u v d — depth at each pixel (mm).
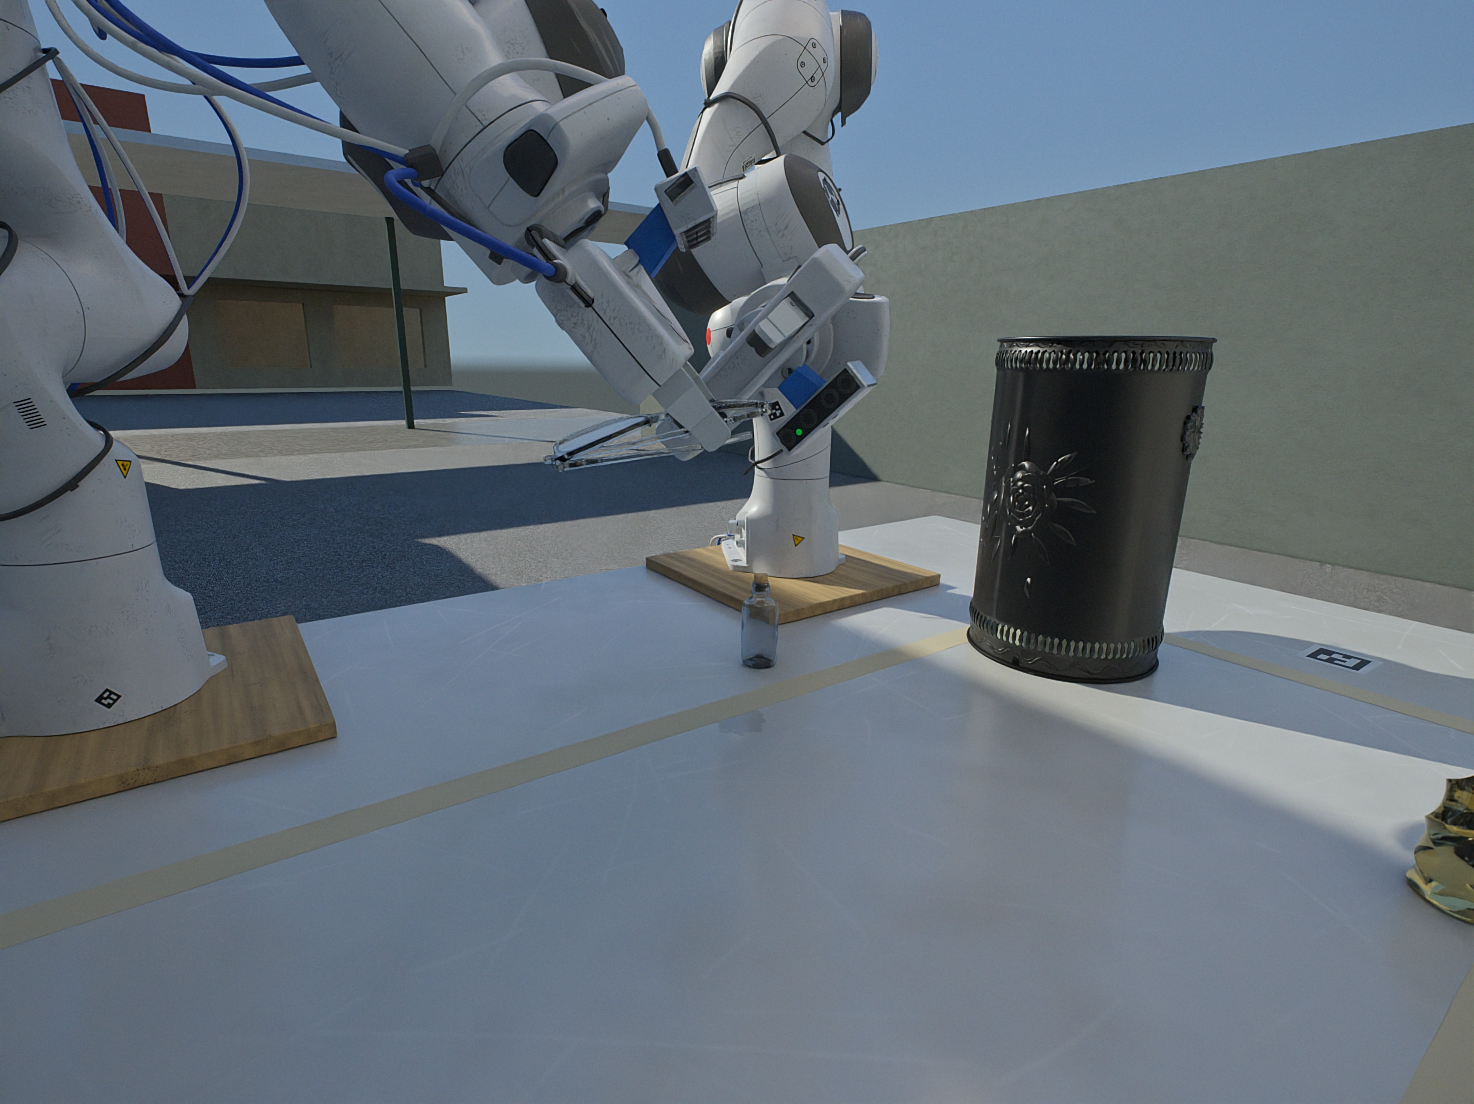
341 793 554
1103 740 646
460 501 5559
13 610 584
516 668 779
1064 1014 375
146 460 7403
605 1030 362
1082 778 587
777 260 647
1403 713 703
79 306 568
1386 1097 334
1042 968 403
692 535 4598
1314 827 529
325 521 4846
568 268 310
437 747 621
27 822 515
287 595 3368
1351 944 422
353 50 347
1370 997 387
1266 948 419
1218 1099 332
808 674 773
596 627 899
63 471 571
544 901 447
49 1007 371
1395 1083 341
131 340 616
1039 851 499
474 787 564
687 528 4783
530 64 353
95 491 590
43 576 580
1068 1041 360
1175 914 444
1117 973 400
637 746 626
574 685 740
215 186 8369
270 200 9107
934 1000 382
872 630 901
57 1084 332
